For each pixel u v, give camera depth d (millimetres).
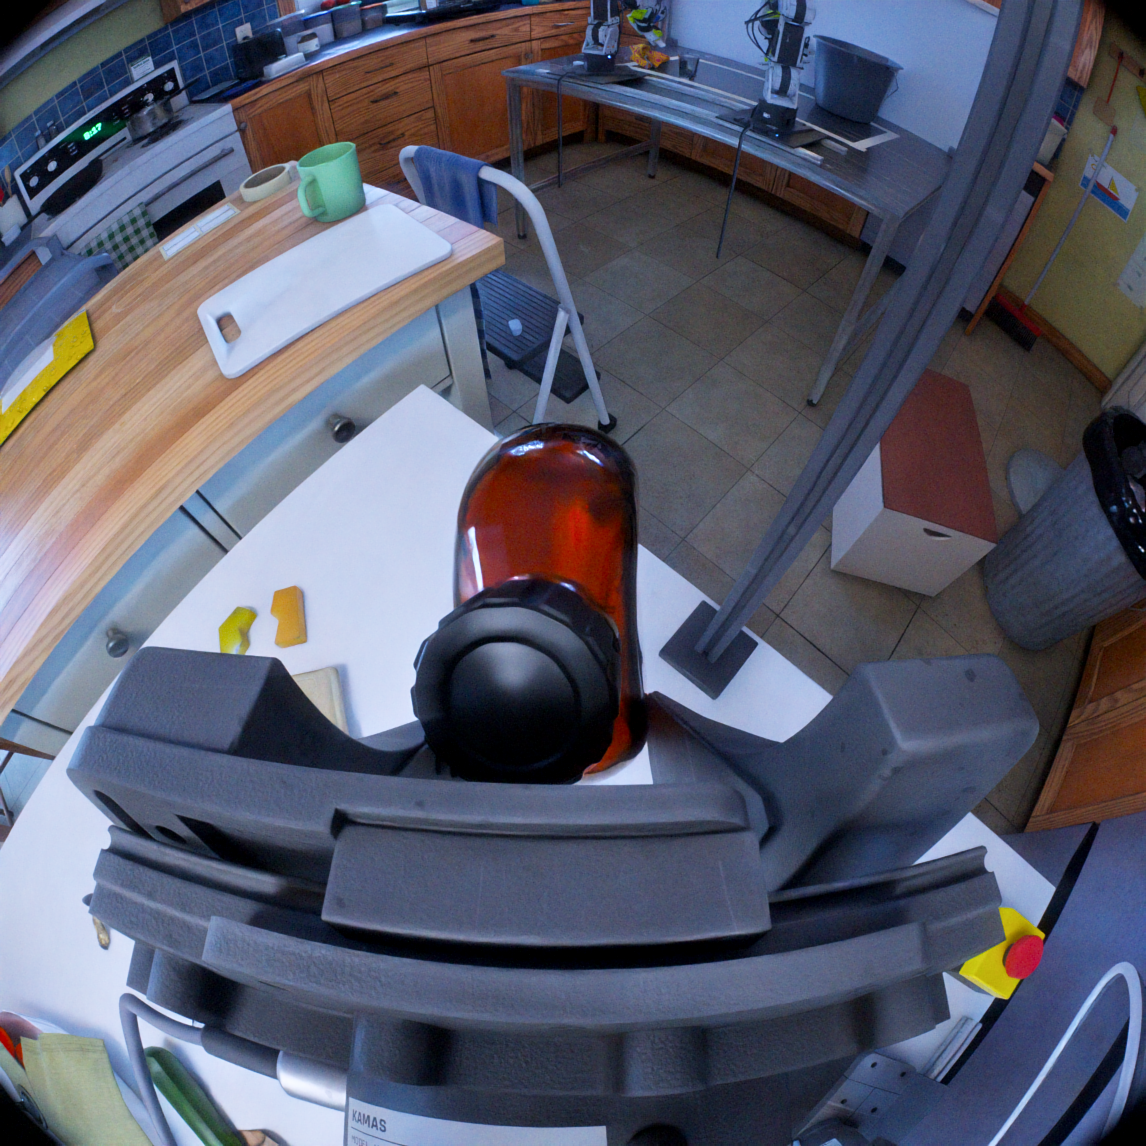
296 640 448
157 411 479
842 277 1971
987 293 1664
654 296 1847
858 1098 256
